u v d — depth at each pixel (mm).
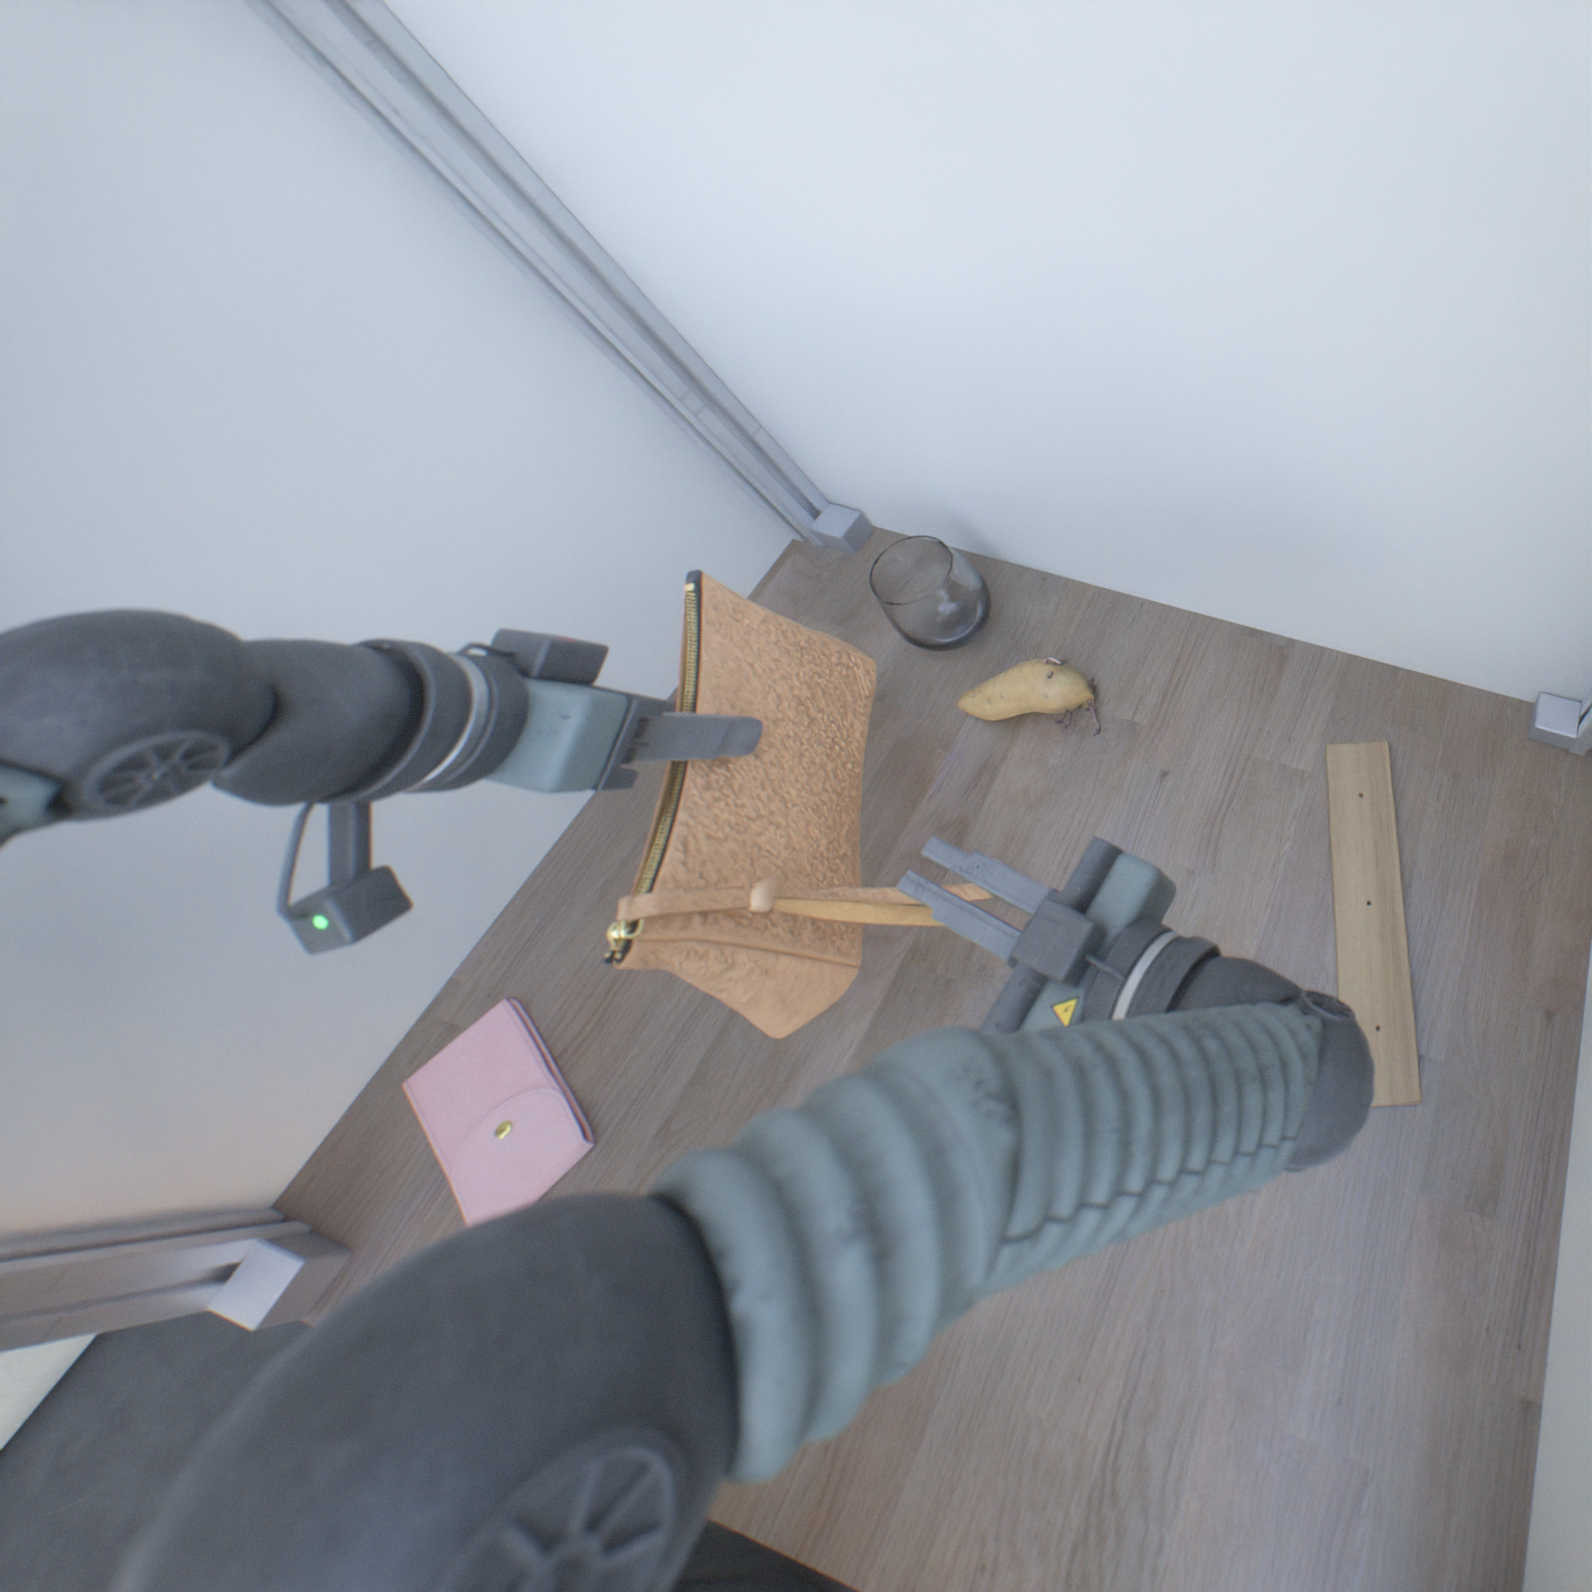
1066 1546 517
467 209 570
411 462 583
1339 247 439
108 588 465
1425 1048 665
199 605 500
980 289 549
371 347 549
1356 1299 582
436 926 667
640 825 755
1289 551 718
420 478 590
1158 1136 303
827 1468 535
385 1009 646
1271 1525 523
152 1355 1132
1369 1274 589
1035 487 754
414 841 639
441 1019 670
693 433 769
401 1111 637
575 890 725
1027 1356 565
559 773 397
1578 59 330
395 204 544
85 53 418
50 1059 485
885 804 768
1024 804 769
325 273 520
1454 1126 637
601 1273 180
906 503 863
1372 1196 613
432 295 573
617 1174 617
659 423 750
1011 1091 260
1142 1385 557
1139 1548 517
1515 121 358
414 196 552
